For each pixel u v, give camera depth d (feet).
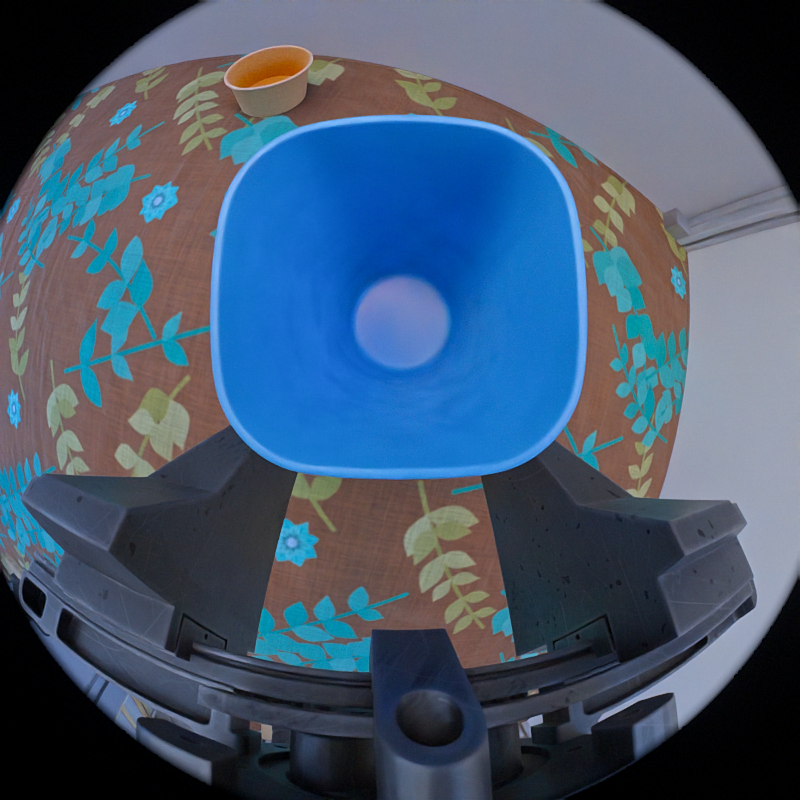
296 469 0.168
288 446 0.181
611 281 0.815
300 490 0.677
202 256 0.614
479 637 0.783
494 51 0.511
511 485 0.248
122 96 0.463
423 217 0.275
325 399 0.272
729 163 0.412
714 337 0.777
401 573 0.727
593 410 0.811
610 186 0.818
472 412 0.249
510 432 0.192
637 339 0.841
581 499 0.173
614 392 0.825
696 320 0.873
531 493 0.219
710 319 0.800
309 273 0.288
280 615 0.674
